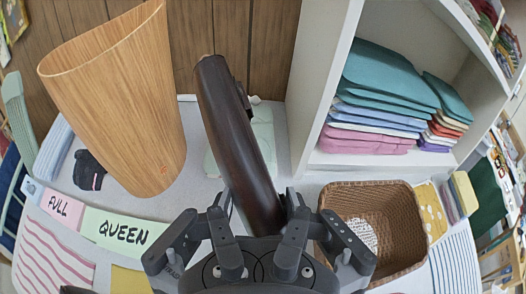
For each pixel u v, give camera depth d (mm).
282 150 470
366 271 76
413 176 471
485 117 305
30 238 155
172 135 326
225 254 78
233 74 520
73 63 192
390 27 375
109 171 256
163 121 283
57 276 163
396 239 332
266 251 93
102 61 136
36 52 248
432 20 323
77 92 128
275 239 103
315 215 133
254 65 502
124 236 240
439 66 425
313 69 295
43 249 172
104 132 188
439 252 323
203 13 384
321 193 295
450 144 427
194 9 373
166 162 331
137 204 336
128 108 200
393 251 328
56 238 212
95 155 215
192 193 375
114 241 229
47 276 143
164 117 283
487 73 270
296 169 394
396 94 273
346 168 396
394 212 356
